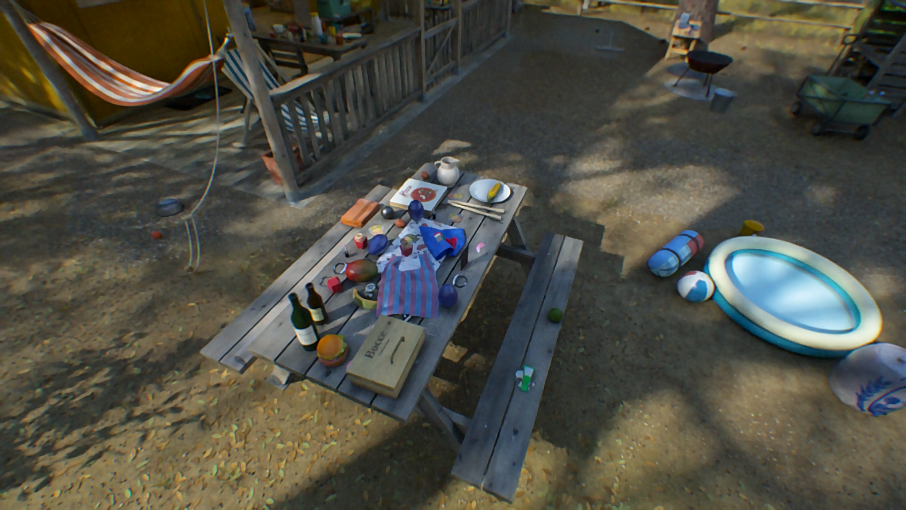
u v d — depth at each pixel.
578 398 2.181
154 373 2.216
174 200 3.388
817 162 4.308
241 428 2.007
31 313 2.499
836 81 5.032
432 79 5.357
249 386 2.173
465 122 4.820
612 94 5.673
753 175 4.062
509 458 1.527
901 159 4.418
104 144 4.155
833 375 2.244
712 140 4.635
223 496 1.779
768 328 2.421
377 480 1.841
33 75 4.268
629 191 3.767
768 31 8.893
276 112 3.085
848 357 2.175
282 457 1.908
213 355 1.827
